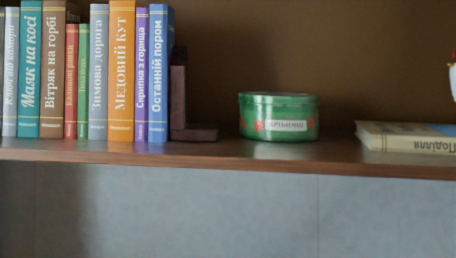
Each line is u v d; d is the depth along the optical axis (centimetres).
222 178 125.6
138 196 128.2
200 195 126.1
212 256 124.7
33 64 102.2
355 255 120.1
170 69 100.1
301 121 100.4
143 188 128.2
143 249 127.2
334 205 121.4
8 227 132.6
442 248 117.5
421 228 118.4
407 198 119.2
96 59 100.6
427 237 118.1
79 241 129.7
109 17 100.9
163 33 99.1
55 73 101.5
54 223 130.9
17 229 132.2
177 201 126.8
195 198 126.2
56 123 100.8
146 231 127.4
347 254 120.3
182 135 99.0
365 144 98.2
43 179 132.0
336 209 121.3
